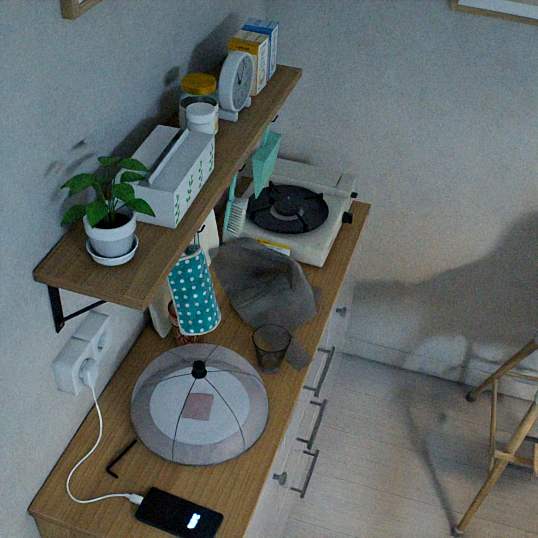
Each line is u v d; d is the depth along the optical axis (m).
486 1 1.880
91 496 1.403
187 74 1.651
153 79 1.482
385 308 2.641
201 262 1.463
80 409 1.516
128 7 1.302
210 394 1.595
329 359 1.807
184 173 1.301
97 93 1.272
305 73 2.191
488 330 2.554
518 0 1.852
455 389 2.708
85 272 1.202
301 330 1.776
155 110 1.529
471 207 2.285
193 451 1.496
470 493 2.367
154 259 1.235
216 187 1.405
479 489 2.379
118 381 1.628
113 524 1.360
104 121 1.323
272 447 1.512
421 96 2.118
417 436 2.537
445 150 2.197
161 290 1.732
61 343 1.365
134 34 1.351
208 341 1.734
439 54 2.026
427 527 2.266
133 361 1.675
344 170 2.351
